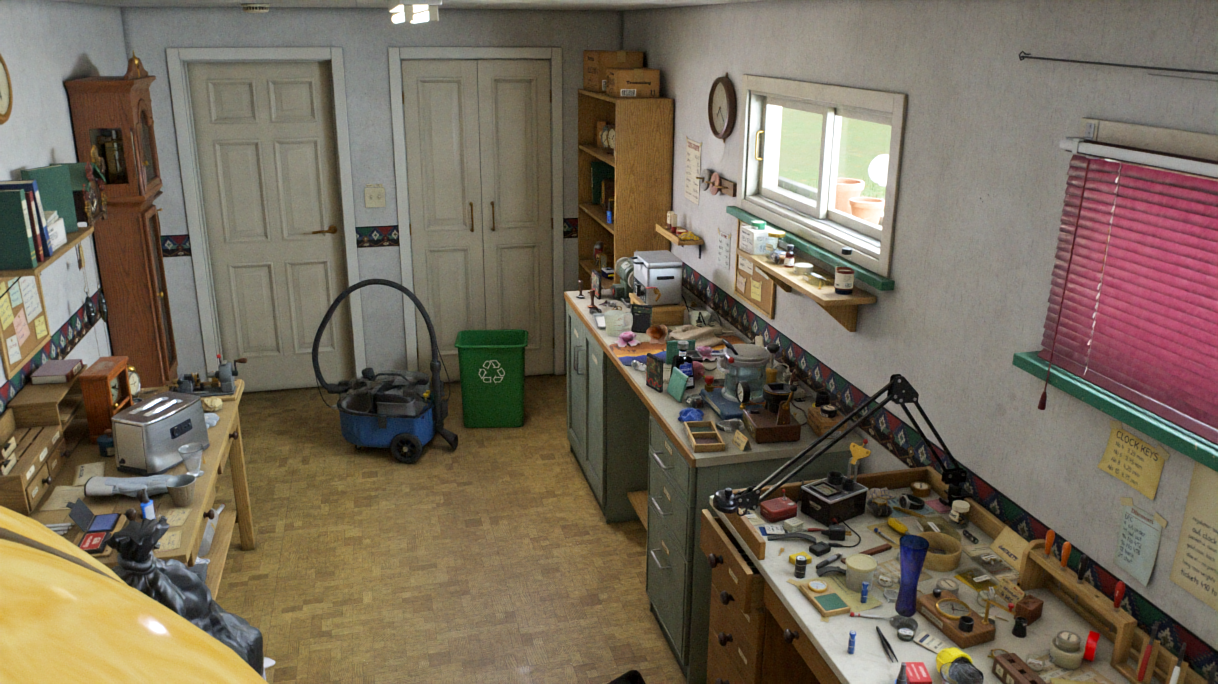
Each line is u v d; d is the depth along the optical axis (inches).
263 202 213.31
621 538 163.00
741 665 96.73
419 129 213.35
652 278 162.20
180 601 85.53
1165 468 73.05
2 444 115.32
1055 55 81.71
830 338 127.55
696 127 173.71
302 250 218.84
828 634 78.57
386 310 224.15
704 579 120.70
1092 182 76.28
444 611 141.82
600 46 218.02
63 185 131.32
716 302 169.97
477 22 209.48
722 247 164.69
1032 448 88.52
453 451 195.92
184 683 8.21
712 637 105.28
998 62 89.29
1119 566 78.24
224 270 215.68
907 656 75.78
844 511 96.18
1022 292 88.41
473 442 200.31
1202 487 69.63
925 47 100.87
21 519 10.74
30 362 129.02
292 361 226.16
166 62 195.89
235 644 94.71
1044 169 84.22
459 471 187.08
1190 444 67.02
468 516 169.79
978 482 97.20
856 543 92.74
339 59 204.02
